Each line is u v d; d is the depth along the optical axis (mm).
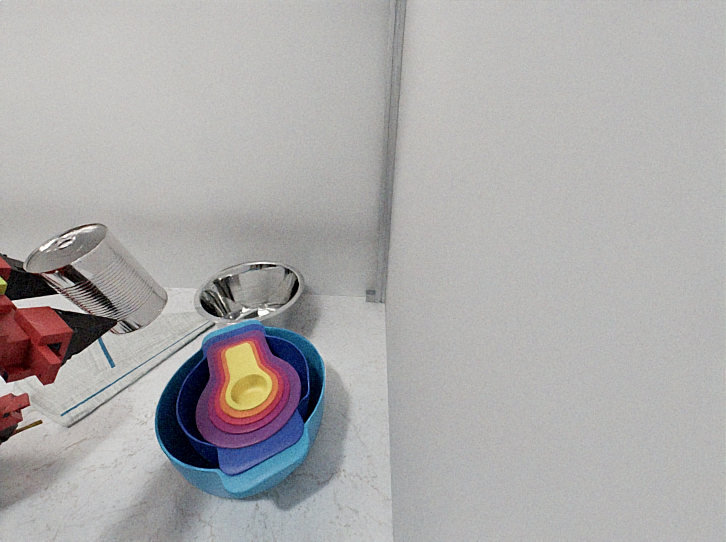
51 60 670
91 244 319
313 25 609
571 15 77
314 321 831
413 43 415
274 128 708
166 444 435
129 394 626
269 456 385
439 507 184
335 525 443
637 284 54
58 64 673
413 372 305
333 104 676
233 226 840
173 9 611
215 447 398
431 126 258
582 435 66
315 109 683
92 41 648
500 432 106
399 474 385
